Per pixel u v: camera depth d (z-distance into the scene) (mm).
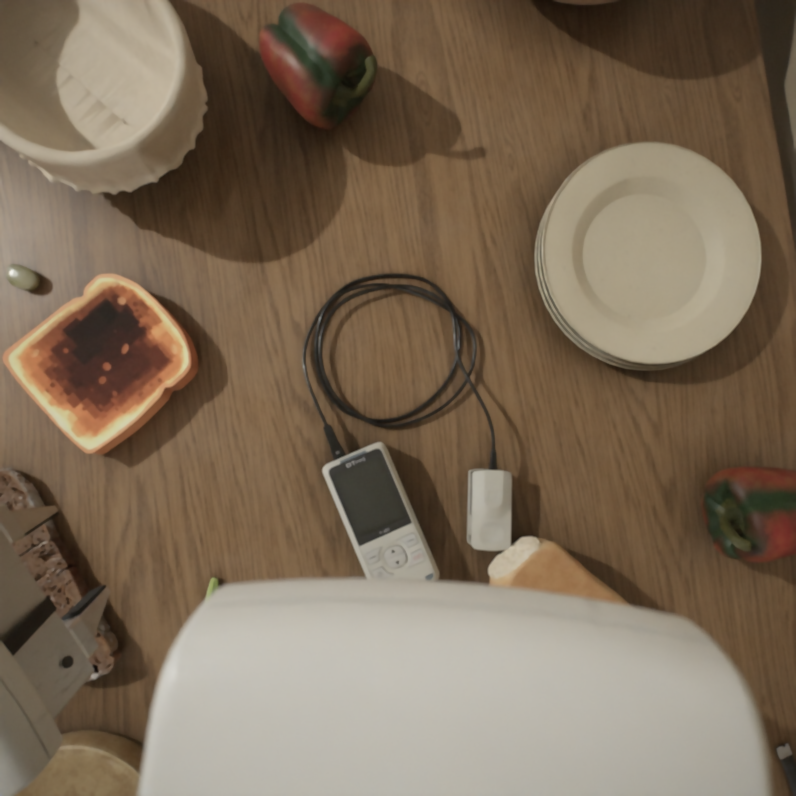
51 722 187
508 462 472
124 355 438
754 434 489
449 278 481
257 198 475
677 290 476
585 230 472
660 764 53
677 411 485
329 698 54
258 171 476
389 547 432
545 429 476
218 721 54
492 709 54
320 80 421
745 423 489
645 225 477
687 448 484
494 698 54
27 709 180
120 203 467
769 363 494
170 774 54
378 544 430
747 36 517
